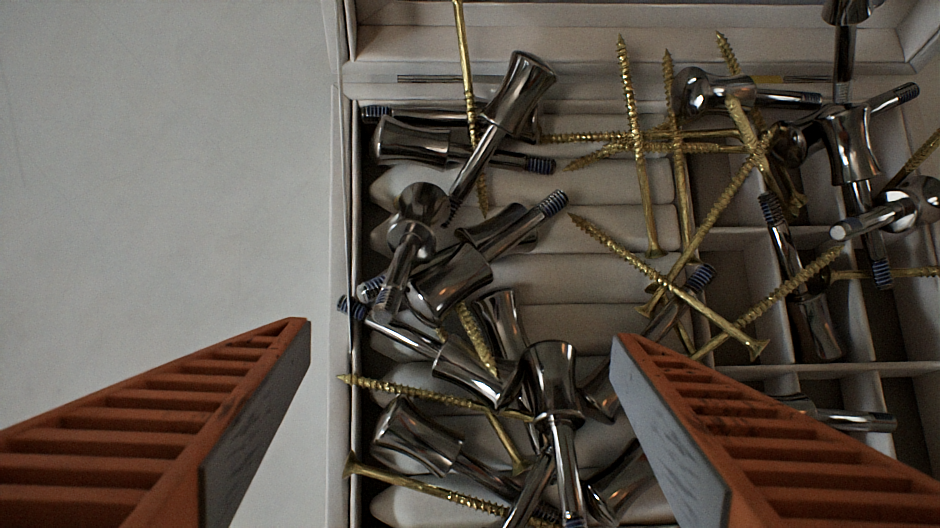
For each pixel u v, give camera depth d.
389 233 0.215
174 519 0.098
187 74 0.278
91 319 0.250
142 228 0.260
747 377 0.247
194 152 0.269
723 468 0.113
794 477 0.114
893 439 0.254
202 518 0.108
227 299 0.255
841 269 0.255
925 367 0.241
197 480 0.106
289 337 0.166
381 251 0.251
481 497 0.220
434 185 0.228
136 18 0.283
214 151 0.270
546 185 0.251
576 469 0.195
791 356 0.238
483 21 0.251
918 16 0.254
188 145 0.270
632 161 0.256
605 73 0.258
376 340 0.236
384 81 0.283
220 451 0.113
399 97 0.253
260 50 0.283
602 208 0.251
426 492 0.212
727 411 0.140
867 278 0.246
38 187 0.261
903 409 0.257
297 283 0.258
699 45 0.257
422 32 0.251
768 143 0.234
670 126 0.245
